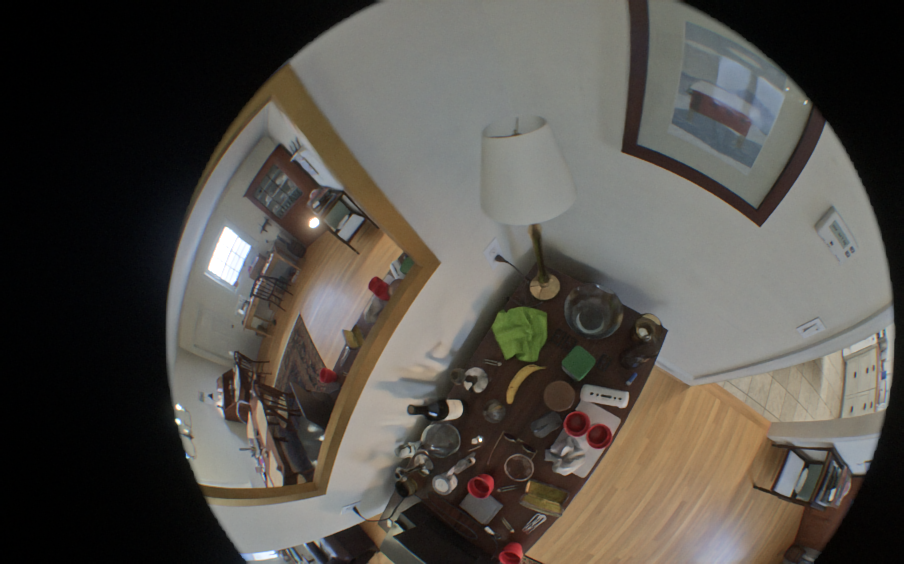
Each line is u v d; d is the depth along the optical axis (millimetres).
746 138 150
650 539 1052
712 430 1231
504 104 367
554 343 798
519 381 757
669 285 715
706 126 194
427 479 714
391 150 257
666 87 170
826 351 262
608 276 919
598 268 911
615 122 319
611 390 681
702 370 1077
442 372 830
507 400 750
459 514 660
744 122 124
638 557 1009
